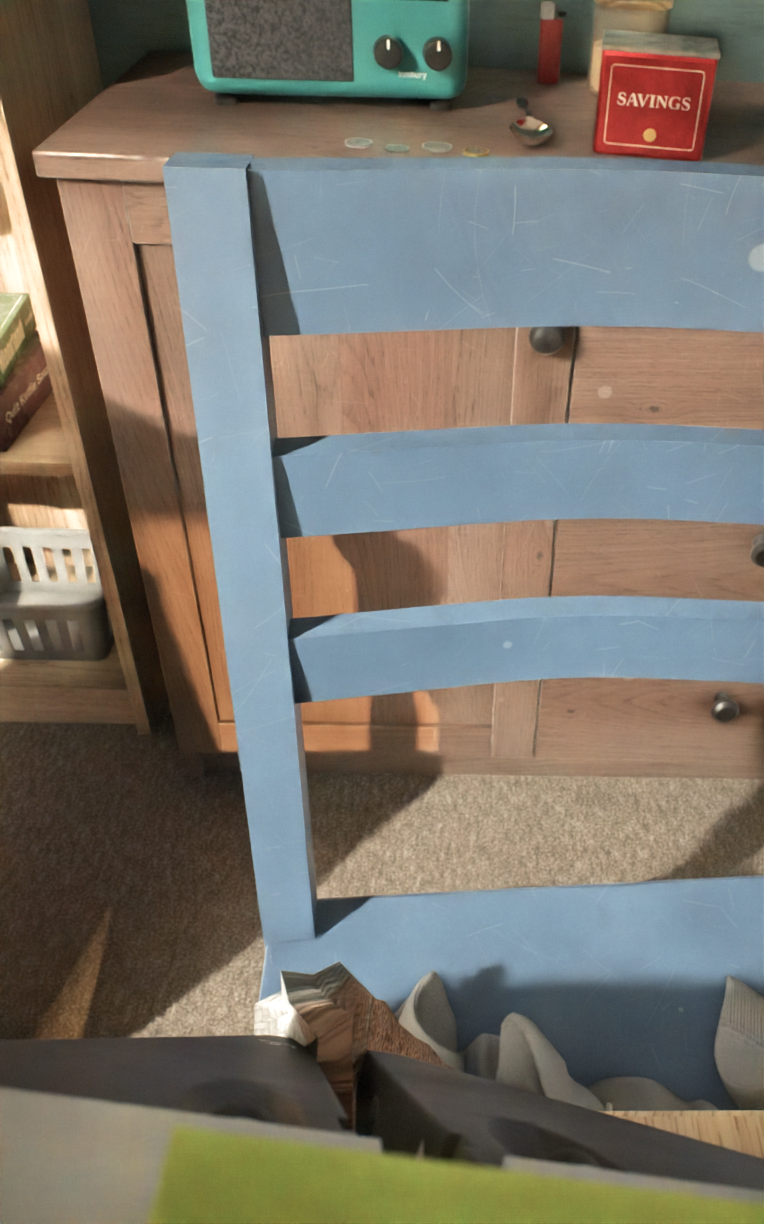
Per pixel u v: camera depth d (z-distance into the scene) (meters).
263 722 0.593
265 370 0.488
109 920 1.210
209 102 0.999
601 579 1.166
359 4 0.941
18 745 1.413
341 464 0.519
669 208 0.480
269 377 0.504
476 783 1.405
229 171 0.432
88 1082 0.066
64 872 1.258
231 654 0.565
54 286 1.058
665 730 1.324
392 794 1.382
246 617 0.553
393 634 0.580
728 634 0.609
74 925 1.202
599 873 1.300
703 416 1.038
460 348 0.993
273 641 0.563
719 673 0.628
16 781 1.364
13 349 1.215
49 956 1.170
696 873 1.308
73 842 1.293
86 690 1.385
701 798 1.406
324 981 0.112
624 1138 0.081
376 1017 0.120
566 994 0.679
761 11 1.167
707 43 0.906
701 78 0.885
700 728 1.324
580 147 0.948
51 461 1.171
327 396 1.021
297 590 1.173
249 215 0.443
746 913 0.736
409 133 0.953
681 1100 0.618
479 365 1.004
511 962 0.695
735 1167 0.076
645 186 0.473
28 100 0.984
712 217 0.483
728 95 1.142
